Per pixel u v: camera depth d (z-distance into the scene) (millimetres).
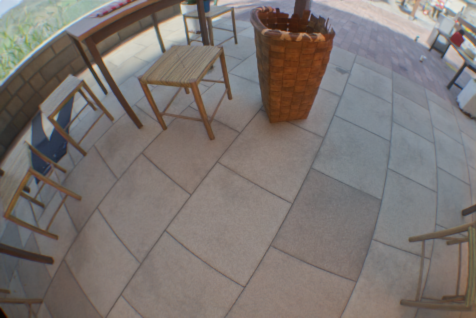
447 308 230
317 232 658
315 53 628
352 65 1462
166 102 1039
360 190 779
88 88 682
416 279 493
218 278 519
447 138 1032
